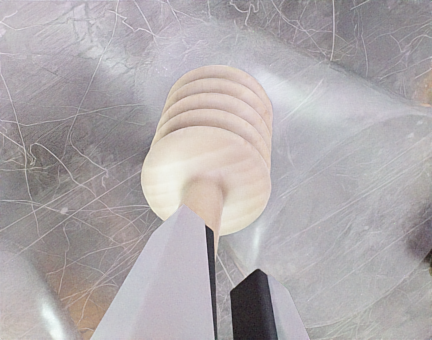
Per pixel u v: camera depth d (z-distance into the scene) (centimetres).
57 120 21.2
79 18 19.7
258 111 10.4
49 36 19.5
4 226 22.4
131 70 21.6
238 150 8.8
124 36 20.8
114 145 22.9
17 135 20.8
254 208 9.4
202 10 21.8
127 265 26.5
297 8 23.9
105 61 21.0
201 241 6.7
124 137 23.0
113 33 20.6
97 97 21.5
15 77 19.7
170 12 21.2
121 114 22.4
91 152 22.6
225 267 29.9
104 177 23.5
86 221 24.1
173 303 5.1
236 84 10.3
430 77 30.2
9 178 21.4
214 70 10.7
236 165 8.9
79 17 19.7
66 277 25.1
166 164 9.0
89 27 20.0
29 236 23.1
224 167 8.9
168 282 5.3
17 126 20.6
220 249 29.0
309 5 24.1
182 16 21.5
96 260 25.5
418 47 28.6
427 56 29.2
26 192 22.1
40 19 19.1
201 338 5.0
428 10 27.6
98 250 25.2
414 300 41.7
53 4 19.1
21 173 21.6
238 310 7.2
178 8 21.3
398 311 41.4
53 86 20.5
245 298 7.2
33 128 20.9
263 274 7.5
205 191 8.7
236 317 7.1
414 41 28.2
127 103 22.3
